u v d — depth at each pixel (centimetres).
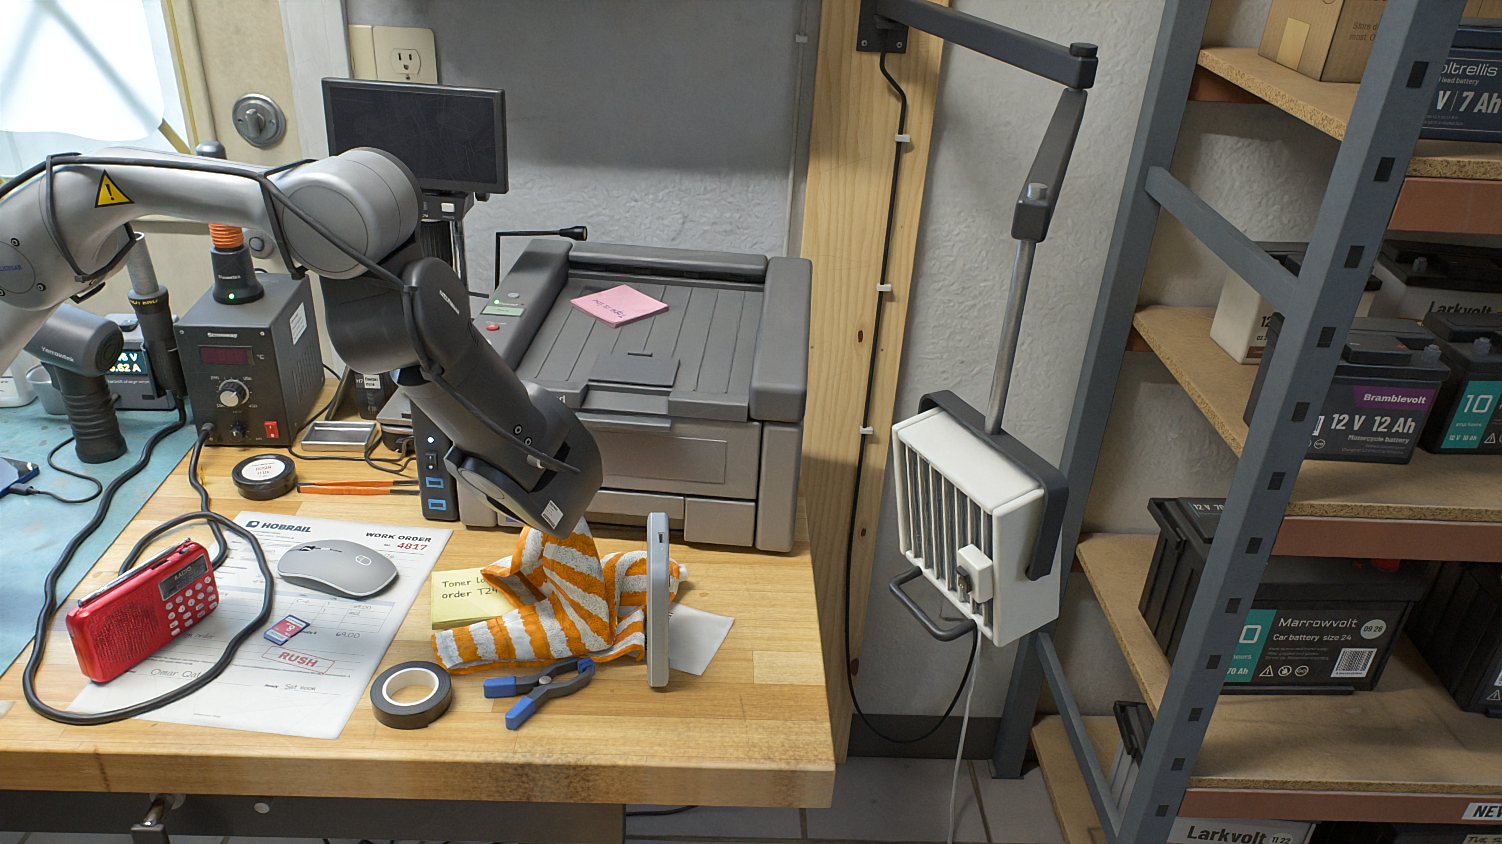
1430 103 86.8
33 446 116.2
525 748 83.3
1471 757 129.7
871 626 176.8
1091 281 147.6
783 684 90.9
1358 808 127.0
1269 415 102.1
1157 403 157.2
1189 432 159.6
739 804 84.8
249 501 109.9
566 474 83.1
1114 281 142.8
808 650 94.7
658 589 83.7
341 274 65.7
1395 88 86.1
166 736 82.5
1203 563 131.8
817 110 133.8
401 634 93.8
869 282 145.1
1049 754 177.8
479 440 76.1
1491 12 112.5
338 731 83.8
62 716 82.8
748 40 131.4
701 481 102.4
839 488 161.2
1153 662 141.6
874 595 173.6
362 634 93.5
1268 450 102.5
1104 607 152.3
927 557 84.5
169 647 90.9
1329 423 111.0
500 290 112.1
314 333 126.7
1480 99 92.9
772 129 136.7
